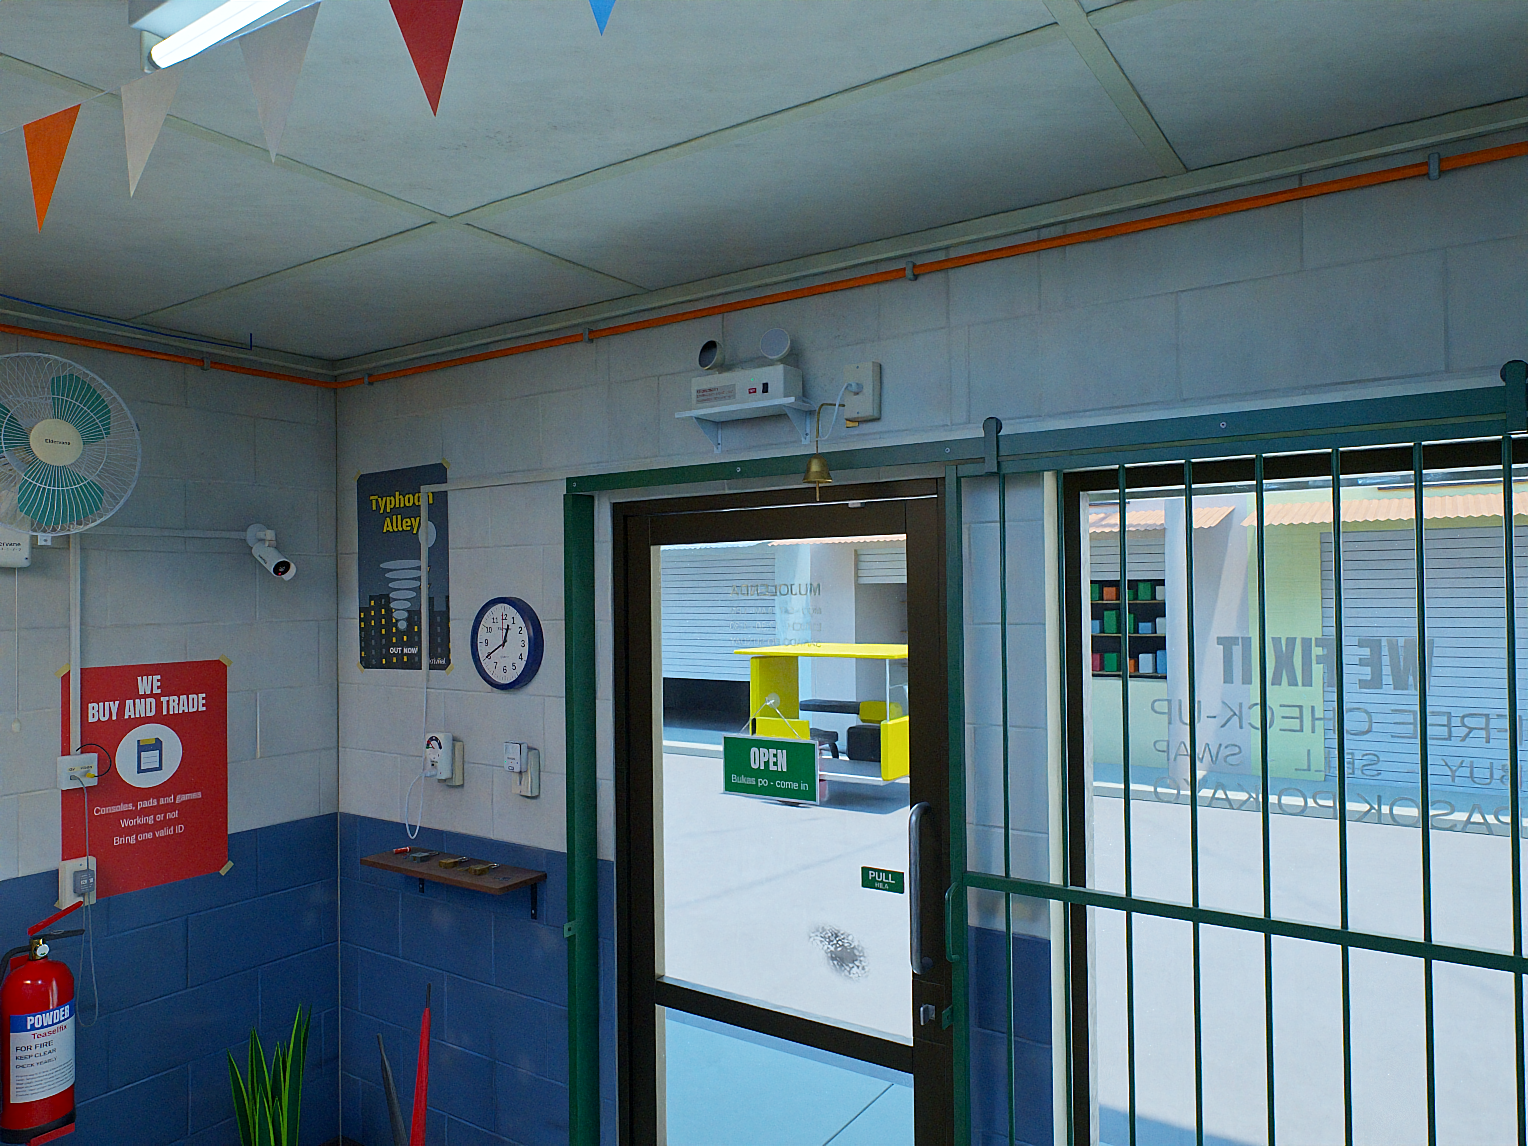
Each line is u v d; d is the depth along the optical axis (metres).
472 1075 2.866
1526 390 1.497
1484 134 1.587
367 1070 3.128
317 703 3.162
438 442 2.960
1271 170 1.732
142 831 2.734
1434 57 1.430
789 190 1.878
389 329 2.825
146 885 2.739
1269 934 1.694
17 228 2.024
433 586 2.965
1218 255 1.806
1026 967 1.991
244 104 1.526
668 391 2.490
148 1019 2.739
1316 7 1.303
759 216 2.007
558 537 2.692
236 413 2.969
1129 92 1.509
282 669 3.070
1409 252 1.650
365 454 3.149
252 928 2.980
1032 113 1.585
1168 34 1.363
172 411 2.818
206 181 1.807
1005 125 1.625
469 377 2.888
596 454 2.620
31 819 2.523
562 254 2.218
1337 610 1.641
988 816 2.034
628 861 2.577
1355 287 1.690
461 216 1.973
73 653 2.595
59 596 2.582
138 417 2.745
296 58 1.028
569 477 2.558
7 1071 2.369
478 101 1.525
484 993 2.841
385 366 3.096
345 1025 3.190
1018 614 2.003
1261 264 1.768
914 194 1.904
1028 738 1.990
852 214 2.002
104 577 2.669
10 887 2.484
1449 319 1.619
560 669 2.686
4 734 2.479
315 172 1.759
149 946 2.745
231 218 1.984
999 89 1.507
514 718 2.781
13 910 2.488
